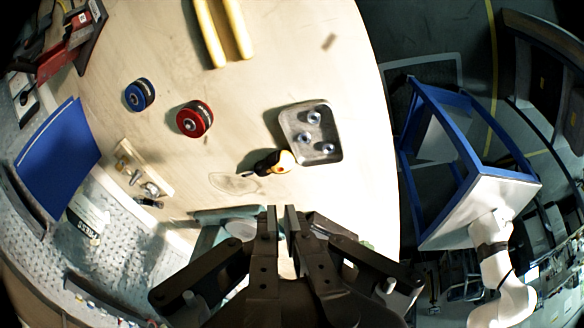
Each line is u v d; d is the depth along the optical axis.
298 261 0.109
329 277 0.074
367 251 0.097
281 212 0.399
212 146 0.294
